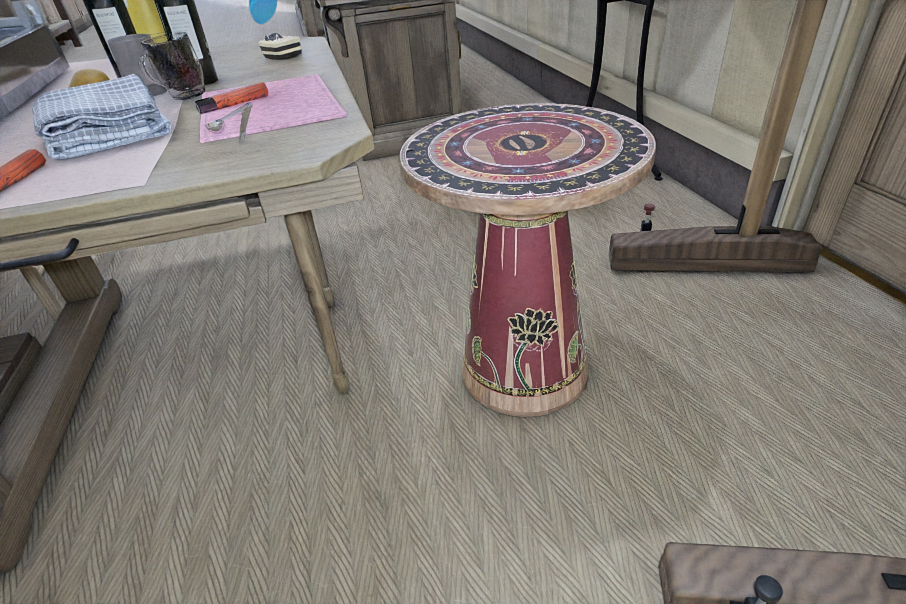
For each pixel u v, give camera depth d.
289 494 1.177
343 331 1.617
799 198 1.747
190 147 0.869
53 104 0.869
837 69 1.513
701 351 1.426
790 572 0.858
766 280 1.647
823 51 1.531
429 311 1.661
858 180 1.603
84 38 6.429
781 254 1.621
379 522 1.106
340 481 1.193
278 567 1.049
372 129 2.649
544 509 1.099
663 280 1.690
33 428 1.264
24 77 1.171
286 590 1.012
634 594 0.957
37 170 0.833
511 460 1.199
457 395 1.370
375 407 1.360
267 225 2.217
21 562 1.108
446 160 1.021
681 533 1.038
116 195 0.735
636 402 1.304
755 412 1.253
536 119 1.163
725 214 1.983
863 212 1.603
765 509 1.064
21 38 1.201
